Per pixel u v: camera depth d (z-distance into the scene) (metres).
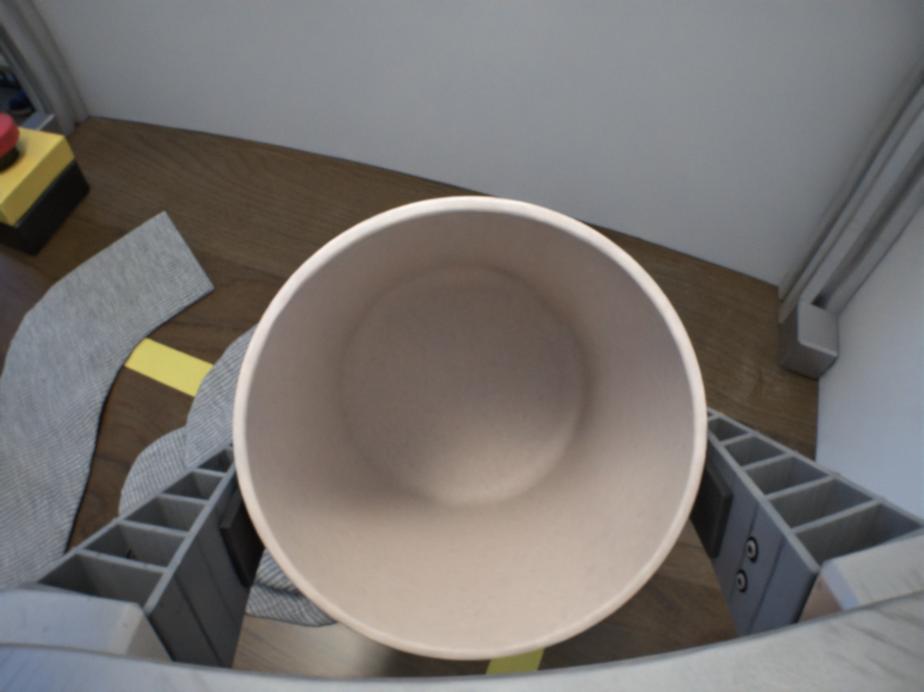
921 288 0.205
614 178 0.316
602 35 0.247
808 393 0.293
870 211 0.231
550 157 0.320
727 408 0.288
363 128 0.347
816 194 0.270
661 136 0.282
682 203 0.312
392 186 0.362
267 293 0.316
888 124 0.210
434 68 0.295
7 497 0.236
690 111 0.263
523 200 0.354
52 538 0.231
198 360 0.292
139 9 0.306
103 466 0.257
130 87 0.372
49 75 0.361
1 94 1.851
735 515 0.088
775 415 0.286
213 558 0.085
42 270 0.323
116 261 0.323
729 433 0.106
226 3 0.289
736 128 0.260
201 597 0.078
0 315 0.303
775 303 0.325
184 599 0.073
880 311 0.241
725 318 0.318
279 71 0.326
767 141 0.258
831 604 0.056
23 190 0.299
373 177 0.366
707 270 0.336
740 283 0.332
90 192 0.361
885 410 0.214
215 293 0.315
